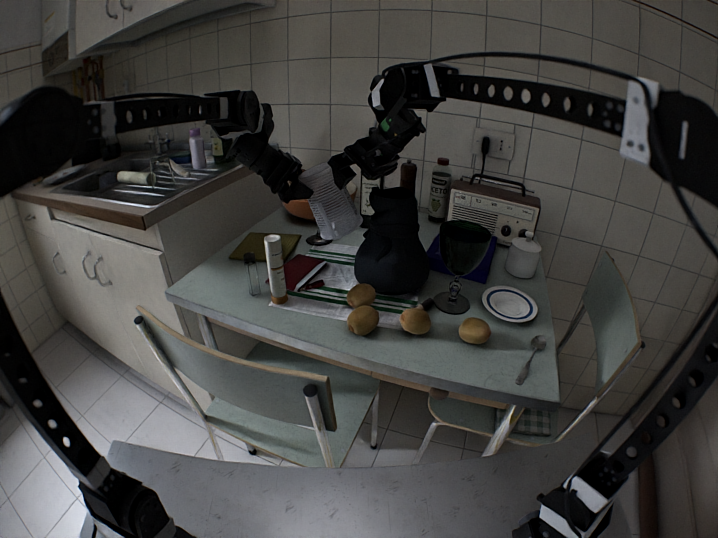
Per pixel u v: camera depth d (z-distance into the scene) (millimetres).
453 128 909
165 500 403
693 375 180
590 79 678
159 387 1318
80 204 776
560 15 619
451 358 544
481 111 853
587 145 774
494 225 859
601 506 230
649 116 148
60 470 839
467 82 352
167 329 493
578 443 492
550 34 662
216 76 1076
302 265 768
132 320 1001
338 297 684
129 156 1284
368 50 873
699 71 482
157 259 756
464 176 900
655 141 144
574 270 964
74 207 798
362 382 870
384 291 682
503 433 574
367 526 405
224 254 826
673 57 511
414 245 667
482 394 495
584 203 856
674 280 811
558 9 611
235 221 1011
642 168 723
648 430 203
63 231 959
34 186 1078
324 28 875
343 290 704
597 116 240
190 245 846
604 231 865
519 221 821
